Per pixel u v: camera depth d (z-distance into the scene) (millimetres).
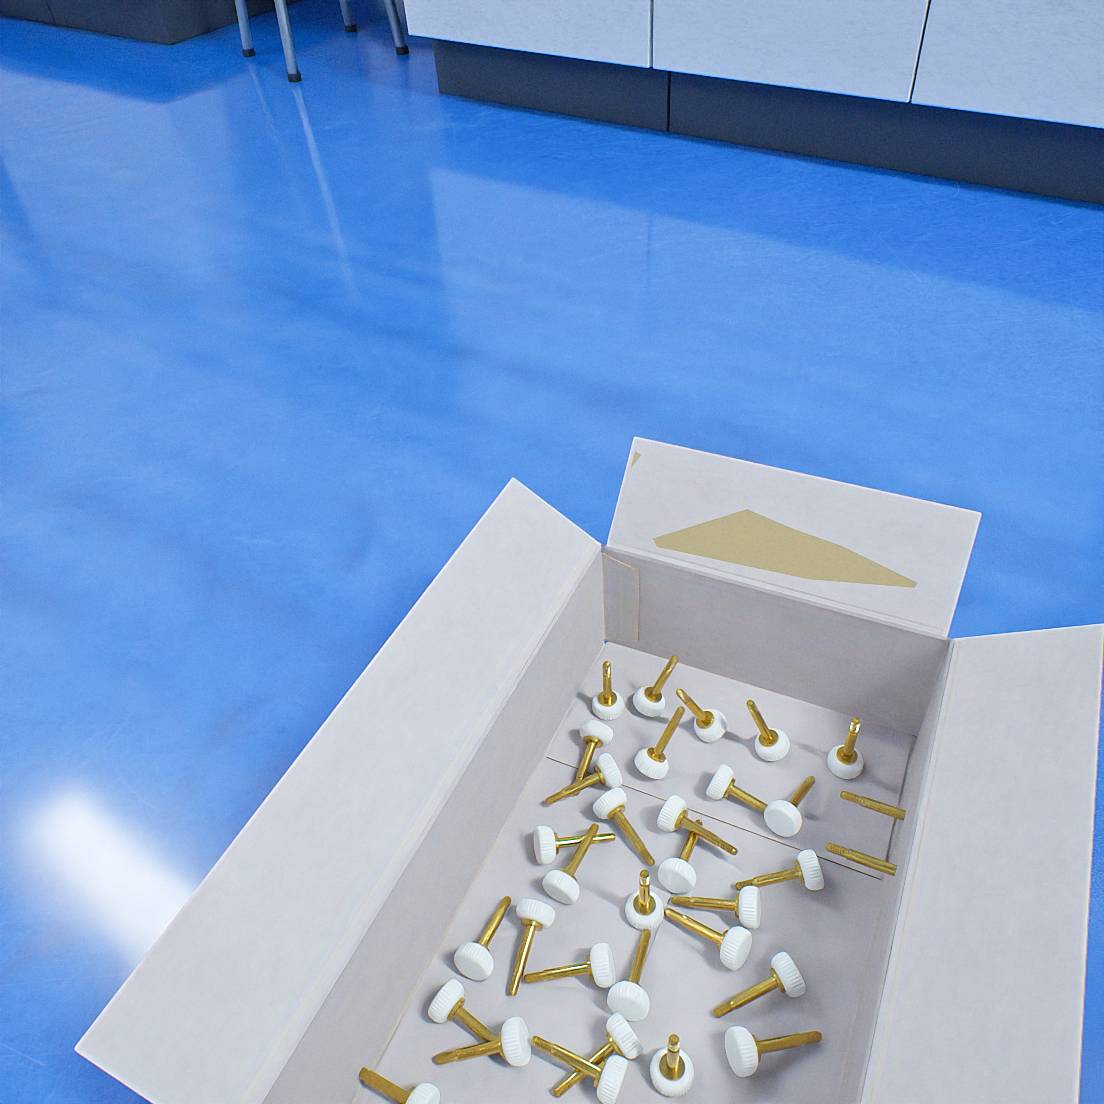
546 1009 536
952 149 1308
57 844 636
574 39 1476
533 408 982
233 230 1364
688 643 694
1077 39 1104
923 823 488
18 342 1157
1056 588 750
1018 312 1060
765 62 1326
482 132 1599
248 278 1247
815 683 662
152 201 1464
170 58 2055
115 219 1420
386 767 514
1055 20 1106
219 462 947
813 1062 507
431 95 1761
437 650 563
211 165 1563
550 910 559
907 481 858
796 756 646
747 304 1113
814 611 617
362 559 827
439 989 548
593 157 1484
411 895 509
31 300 1238
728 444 915
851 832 602
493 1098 503
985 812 473
